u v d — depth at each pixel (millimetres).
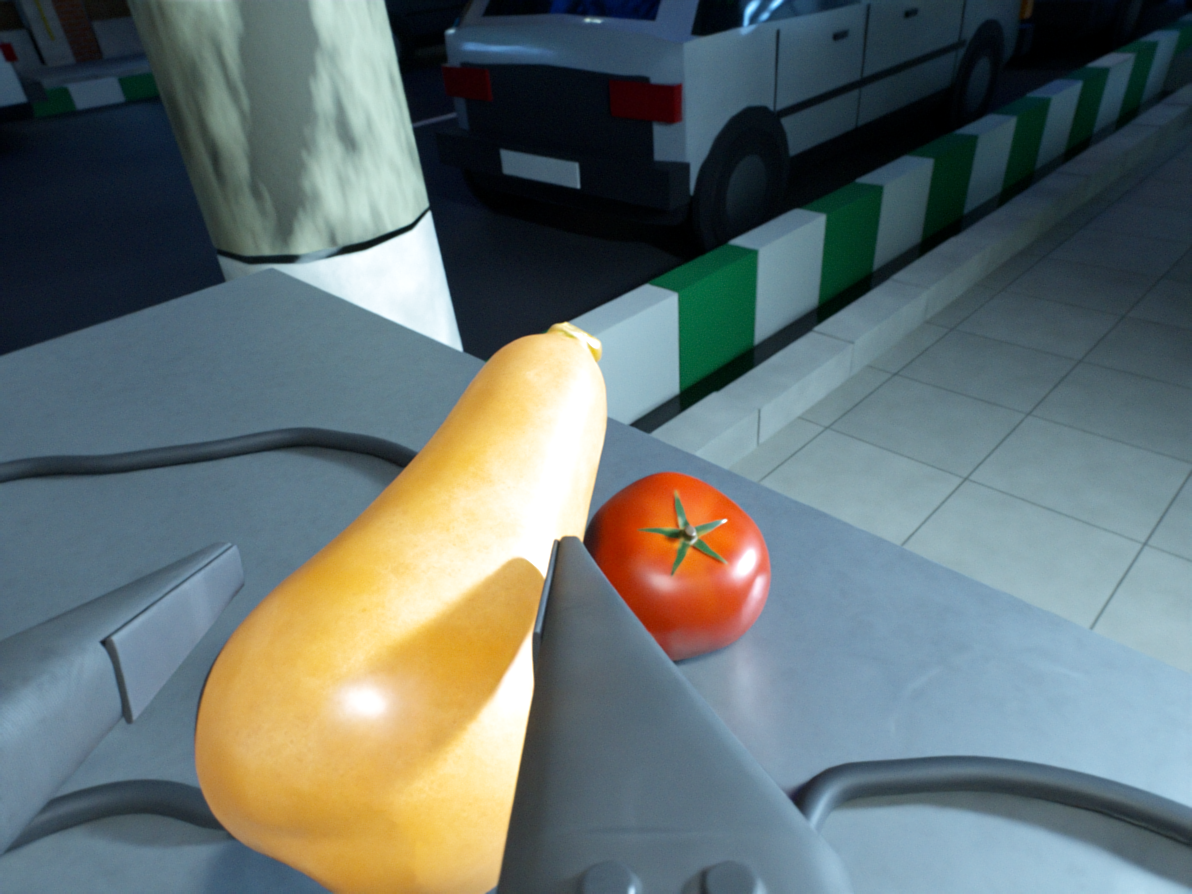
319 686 122
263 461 411
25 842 241
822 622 292
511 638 135
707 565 252
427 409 442
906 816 229
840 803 230
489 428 160
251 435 415
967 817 228
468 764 124
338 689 121
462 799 123
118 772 262
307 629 128
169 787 245
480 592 137
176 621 126
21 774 95
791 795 237
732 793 74
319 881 128
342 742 119
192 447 410
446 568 137
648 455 389
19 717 96
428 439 416
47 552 362
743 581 254
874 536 328
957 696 261
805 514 343
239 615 318
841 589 305
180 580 130
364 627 127
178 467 412
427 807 121
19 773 95
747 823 70
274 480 396
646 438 401
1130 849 218
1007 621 286
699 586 249
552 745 82
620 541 257
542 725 87
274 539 357
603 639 104
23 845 244
